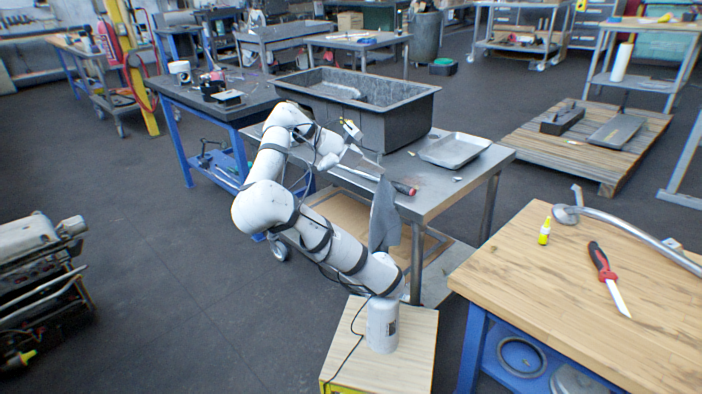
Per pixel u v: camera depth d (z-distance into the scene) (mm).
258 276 2100
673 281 1079
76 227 1683
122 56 3631
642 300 1028
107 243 2452
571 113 3305
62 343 1785
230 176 2645
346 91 1890
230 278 2100
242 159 2095
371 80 1773
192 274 2147
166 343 1750
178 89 2335
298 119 984
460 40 7876
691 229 2226
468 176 1307
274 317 1844
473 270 1165
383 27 7388
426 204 1172
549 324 979
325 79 2012
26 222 1663
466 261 1202
